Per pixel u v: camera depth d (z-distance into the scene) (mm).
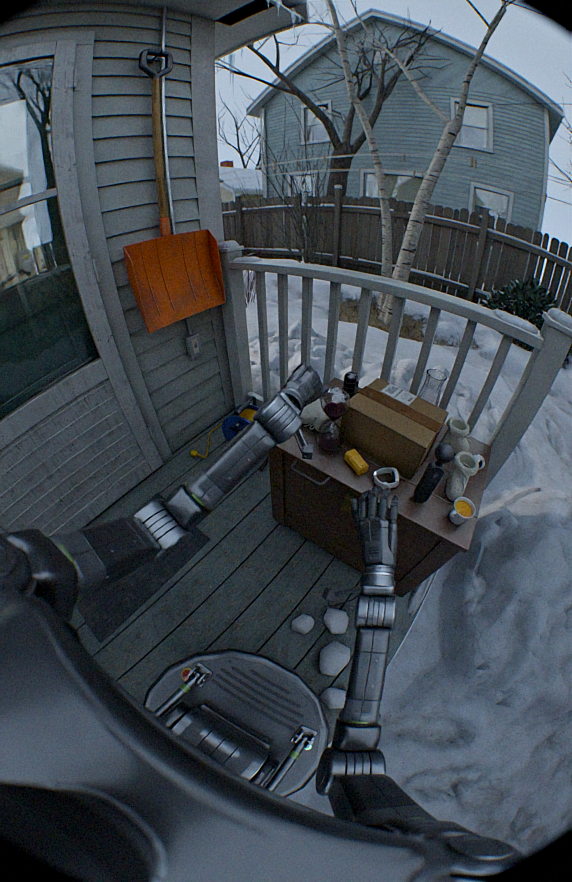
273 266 983
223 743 353
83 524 1122
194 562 1056
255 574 1023
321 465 772
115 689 90
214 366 1521
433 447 807
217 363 1530
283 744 405
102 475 1145
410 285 770
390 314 2756
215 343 1447
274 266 980
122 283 894
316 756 373
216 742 351
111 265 827
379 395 791
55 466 924
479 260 2835
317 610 906
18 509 813
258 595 963
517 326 567
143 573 999
